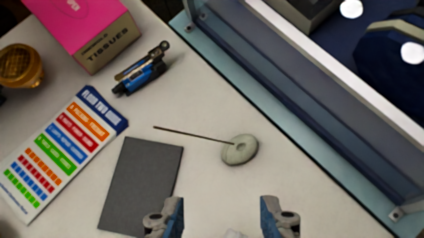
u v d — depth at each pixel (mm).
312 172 551
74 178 586
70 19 596
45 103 635
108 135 599
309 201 538
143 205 552
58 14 601
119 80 587
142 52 650
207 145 581
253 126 584
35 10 609
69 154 595
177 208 255
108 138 597
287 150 566
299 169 554
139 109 614
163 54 598
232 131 585
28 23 694
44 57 666
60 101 633
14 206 576
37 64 608
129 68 593
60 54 665
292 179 551
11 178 591
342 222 524
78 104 623
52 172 588
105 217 552
